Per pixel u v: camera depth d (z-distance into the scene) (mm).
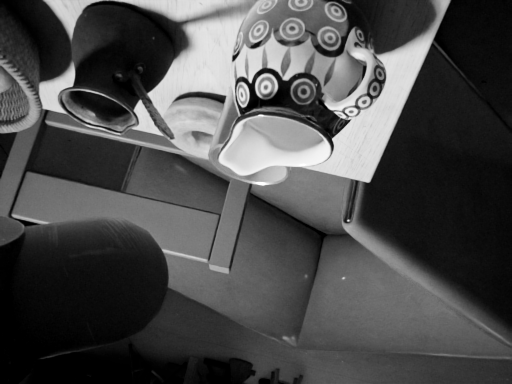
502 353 1472
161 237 1021
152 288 99
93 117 676
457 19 1640
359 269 1644
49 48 742
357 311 1655
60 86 814
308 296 1771
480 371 4671
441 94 1259
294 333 1823
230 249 1010
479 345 1491
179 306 5033
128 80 632
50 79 804
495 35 1659
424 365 4896
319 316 1757
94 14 638
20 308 90
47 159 3054
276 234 1664
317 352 5341
